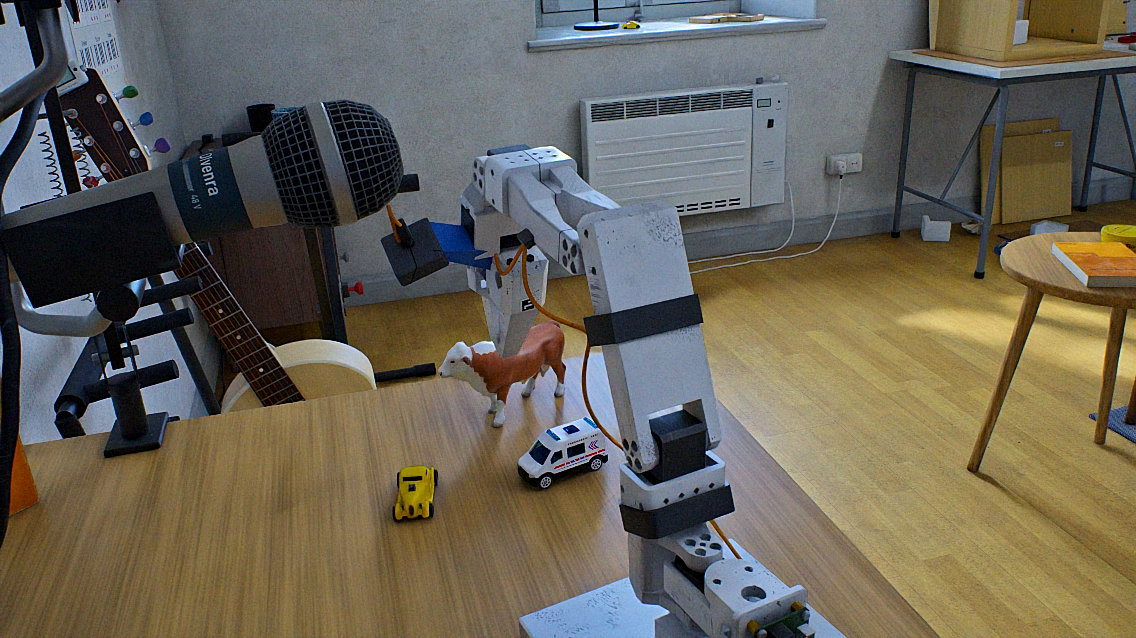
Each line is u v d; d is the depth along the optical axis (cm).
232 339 138.3
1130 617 159.7
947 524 187.4
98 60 184.5
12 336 33.1
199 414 232.4
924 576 173.0
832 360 260.4
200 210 35.7
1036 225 336.3
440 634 58.4
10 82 129.4
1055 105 364.6
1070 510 189.4
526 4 298.3
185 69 279.2
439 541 67.5
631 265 49.5
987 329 274.4
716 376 254.9
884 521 189.5
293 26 282.7
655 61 316.2
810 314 291.8
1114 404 229.0
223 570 65.5
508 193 59.3
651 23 338.2
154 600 62.8
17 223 34.6
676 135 316.5
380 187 37.3
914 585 170.8
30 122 37.5
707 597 48.3
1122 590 166.2
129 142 126.2
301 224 37.7
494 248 65.1
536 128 314.0
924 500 195.6
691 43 317.1
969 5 306.6
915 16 335.1
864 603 59.0
